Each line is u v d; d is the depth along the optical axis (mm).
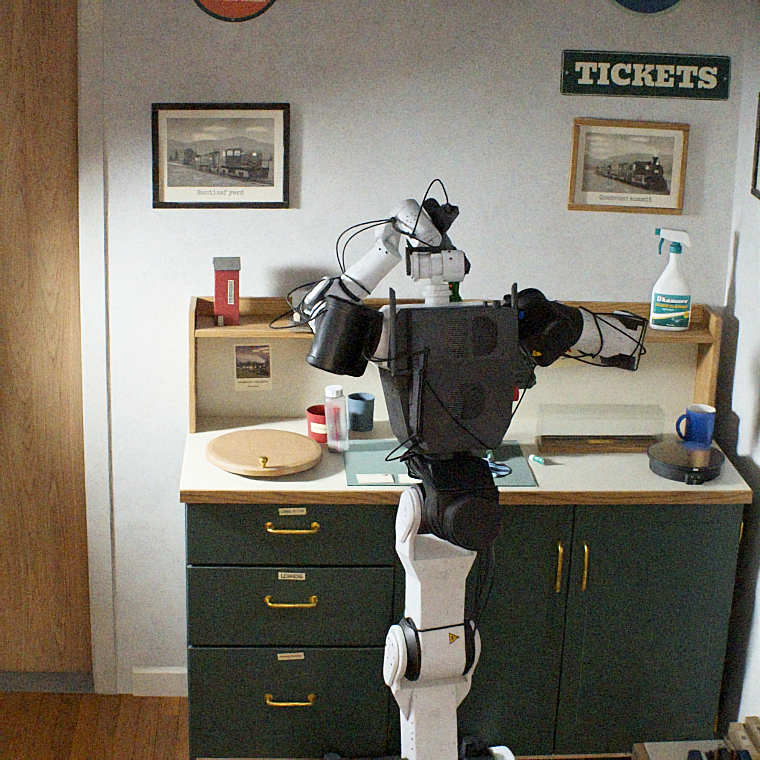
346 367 3293
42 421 4390
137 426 4299
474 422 3247
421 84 4065
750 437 4053
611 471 3971
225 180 4104
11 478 4436
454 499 3236
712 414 4131
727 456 4259
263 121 4063
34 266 4255
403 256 4202
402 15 4007
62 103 4125
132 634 4489
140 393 4271
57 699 4493
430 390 3195
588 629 3969
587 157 4146
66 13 4053
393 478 3876
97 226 4116
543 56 4062
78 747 4246
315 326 3365
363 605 3911
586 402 4332
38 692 4526
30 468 4430
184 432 4313
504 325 3208
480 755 3885
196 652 3922
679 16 4049
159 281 4180
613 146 4141
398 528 3441
